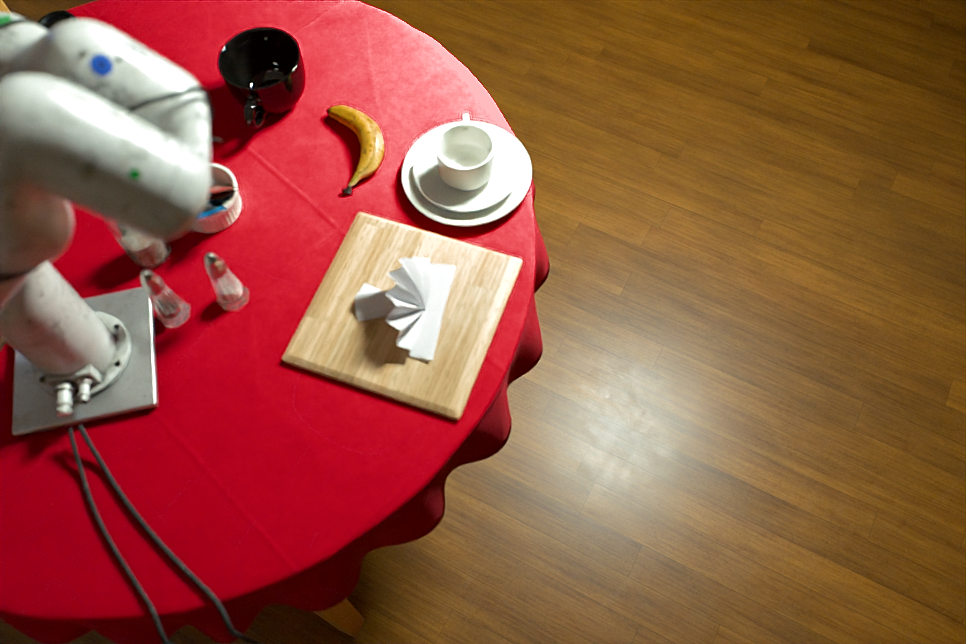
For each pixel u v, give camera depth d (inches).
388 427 41.76
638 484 70.50
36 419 41.92
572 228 82.49
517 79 91.62
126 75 28.32
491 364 43.16
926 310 77.23
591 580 67.02
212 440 41.71
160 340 44.38
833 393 73.75
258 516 39.88
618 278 79.74
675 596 66.27
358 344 43.40
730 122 88.02
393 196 48.24
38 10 98.72
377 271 45.40
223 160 49.80
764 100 89.26
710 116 88.47
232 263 46.46
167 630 41.16
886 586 66.16
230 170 49.45
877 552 67.38
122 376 42.88
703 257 80.53
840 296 78.16
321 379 43.07
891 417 72.58
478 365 42.81
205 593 38.10
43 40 27.79
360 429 41.75
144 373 42.92
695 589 66.47
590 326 77.47
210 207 45.97
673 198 83.79
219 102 51.90
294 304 45.15
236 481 40.71
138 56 28.73
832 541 67.88
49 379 41.00
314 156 49.75
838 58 91.68
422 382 42.31
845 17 94.47
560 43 93.89
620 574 67.17
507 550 68.30
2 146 23.74
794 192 83.70
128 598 38.29
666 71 91.53
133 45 28.85
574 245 81.58
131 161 25.65
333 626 65.97
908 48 92.06
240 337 44.32
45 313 37.06
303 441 41.55
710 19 94.92
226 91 52.30
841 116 87.96
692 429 72.60
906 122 87.35
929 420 72.35
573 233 82.22
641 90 90.39
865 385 74.01
